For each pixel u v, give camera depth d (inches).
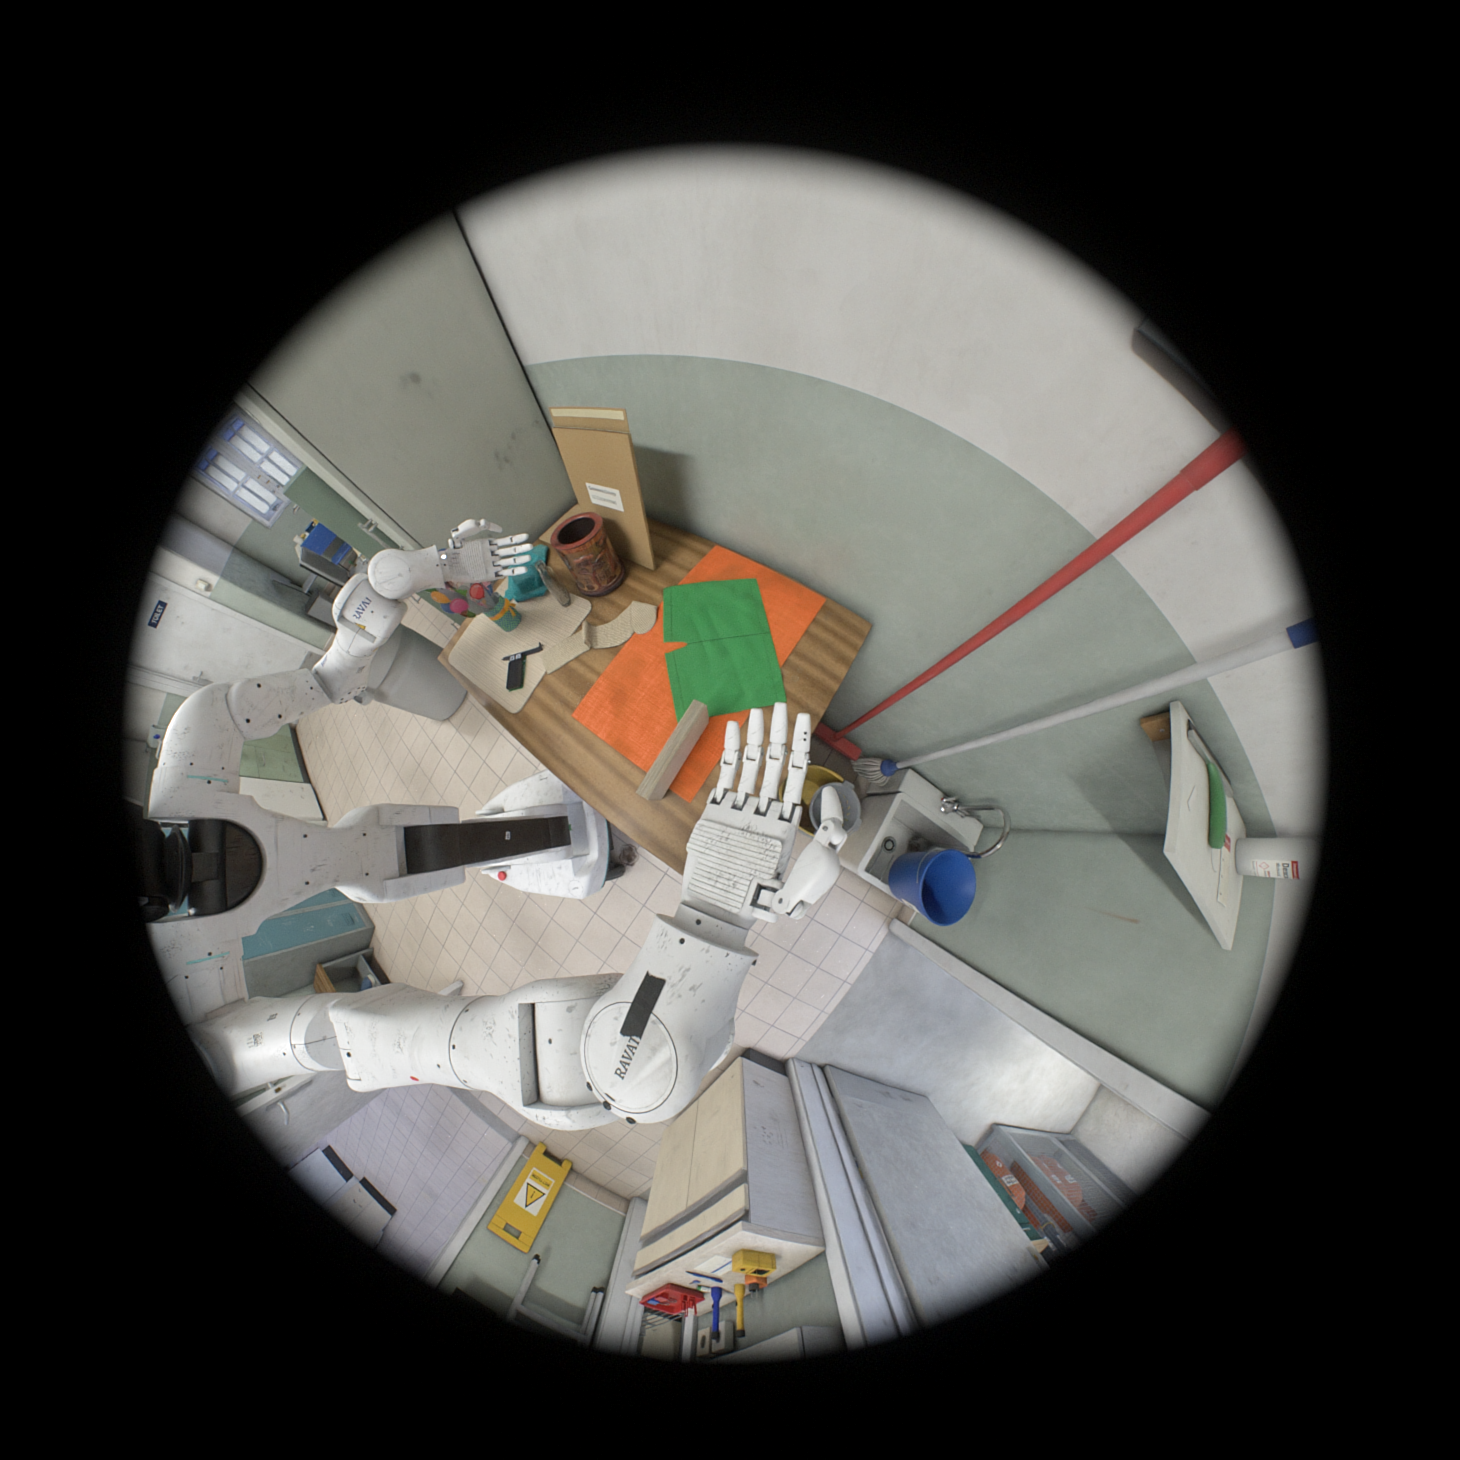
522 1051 4.53
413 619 65.35
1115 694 9.78
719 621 22.96
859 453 11.70
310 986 27.61
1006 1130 30.31
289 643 49.92
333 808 53.56
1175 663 6.82
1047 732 18.27
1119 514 5.36
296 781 48.67
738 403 11.99
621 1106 3.43
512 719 21.96
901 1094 37.52
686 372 10.96
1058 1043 12.24
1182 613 5.33
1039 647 13.85
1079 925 17.68
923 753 36.19
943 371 5.87
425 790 54.45
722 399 12.07
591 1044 4.29
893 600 19.94
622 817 20.34
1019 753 22.78
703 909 6.92
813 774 48.95
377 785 54.84
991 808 30.06
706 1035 4.51
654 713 21.63
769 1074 38.06
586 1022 4.66
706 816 8.66
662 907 49.84
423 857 17.29
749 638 22.62
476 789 54.38
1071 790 20.22
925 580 16.54
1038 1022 15.22
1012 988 20.61
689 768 20.82
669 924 6.16
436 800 53.96
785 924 48.90
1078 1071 33.67
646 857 51.64
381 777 55.28
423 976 45.08
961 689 22.54
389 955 45.58
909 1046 42.08
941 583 15.87
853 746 44.11
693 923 6.34
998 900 30.11
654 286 6.17
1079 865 21.13
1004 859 33.00
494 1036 4.76
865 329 5.81
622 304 7.28
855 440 11.12
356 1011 4.45
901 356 6.20
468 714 57.90
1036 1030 14.85
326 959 32.53
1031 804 26.96
